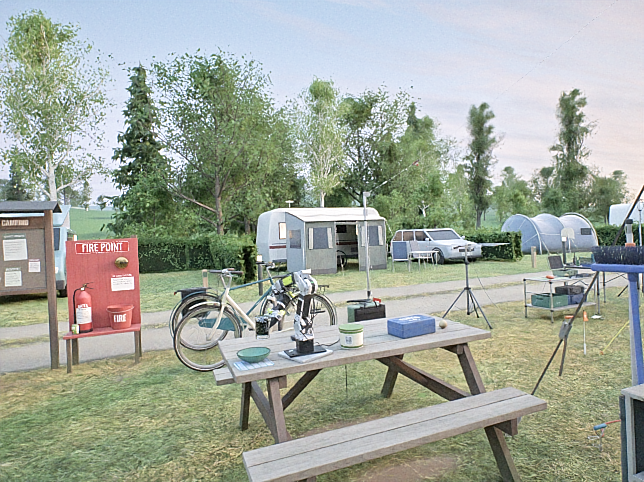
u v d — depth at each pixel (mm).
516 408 2060
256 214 17933
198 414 3103
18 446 2745
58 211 4659
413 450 2496
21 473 2414
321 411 3083
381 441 1792
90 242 4615
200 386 3753
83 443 2749
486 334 2454
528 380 3549
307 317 2180
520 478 2156
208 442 2706
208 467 2404
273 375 1943
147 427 2966
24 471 2441
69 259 4534
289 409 3144
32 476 2372
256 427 2883
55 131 18367
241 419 2837
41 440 2805
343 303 7845
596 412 2866
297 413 3090
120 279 4727
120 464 2458
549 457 2357
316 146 24700
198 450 2609
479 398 2200
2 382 4109
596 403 3036
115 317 4474
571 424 2734
